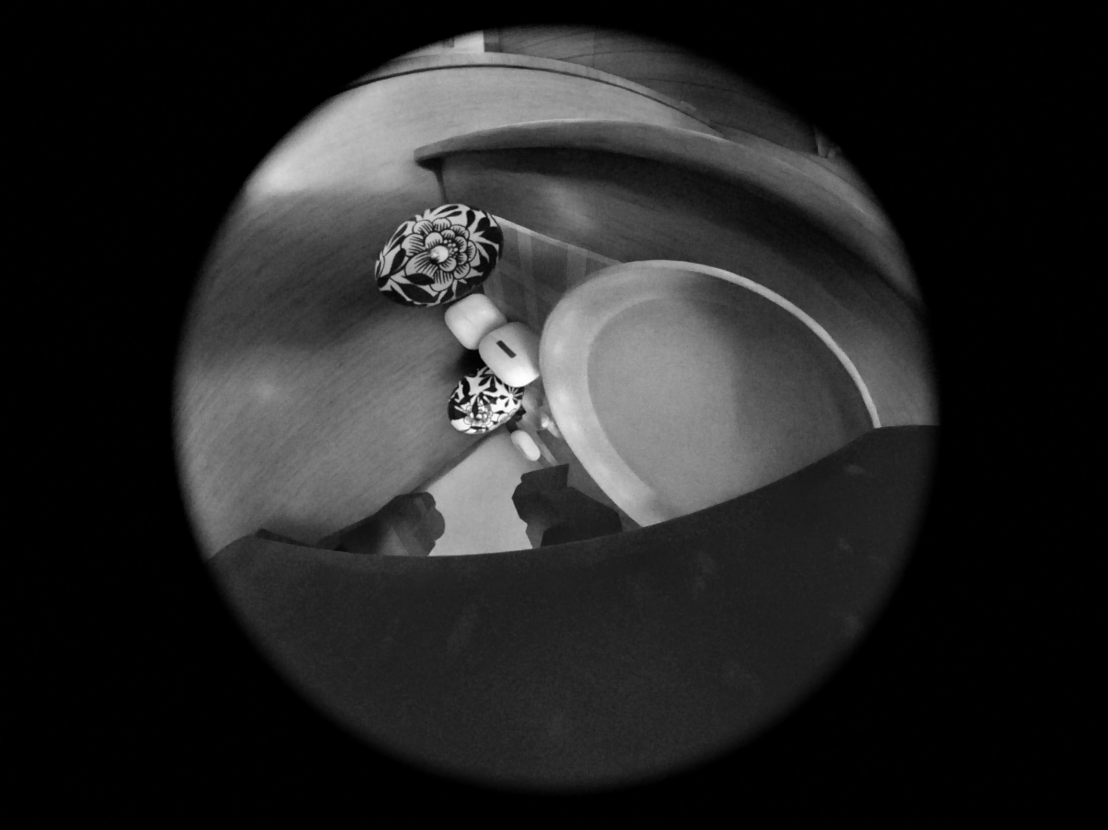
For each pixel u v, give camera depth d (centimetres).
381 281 12.4
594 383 18.3
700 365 10.9
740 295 6.9
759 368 8.6
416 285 12.8
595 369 17.3
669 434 15.5
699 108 33.6
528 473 7.8
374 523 6.8
